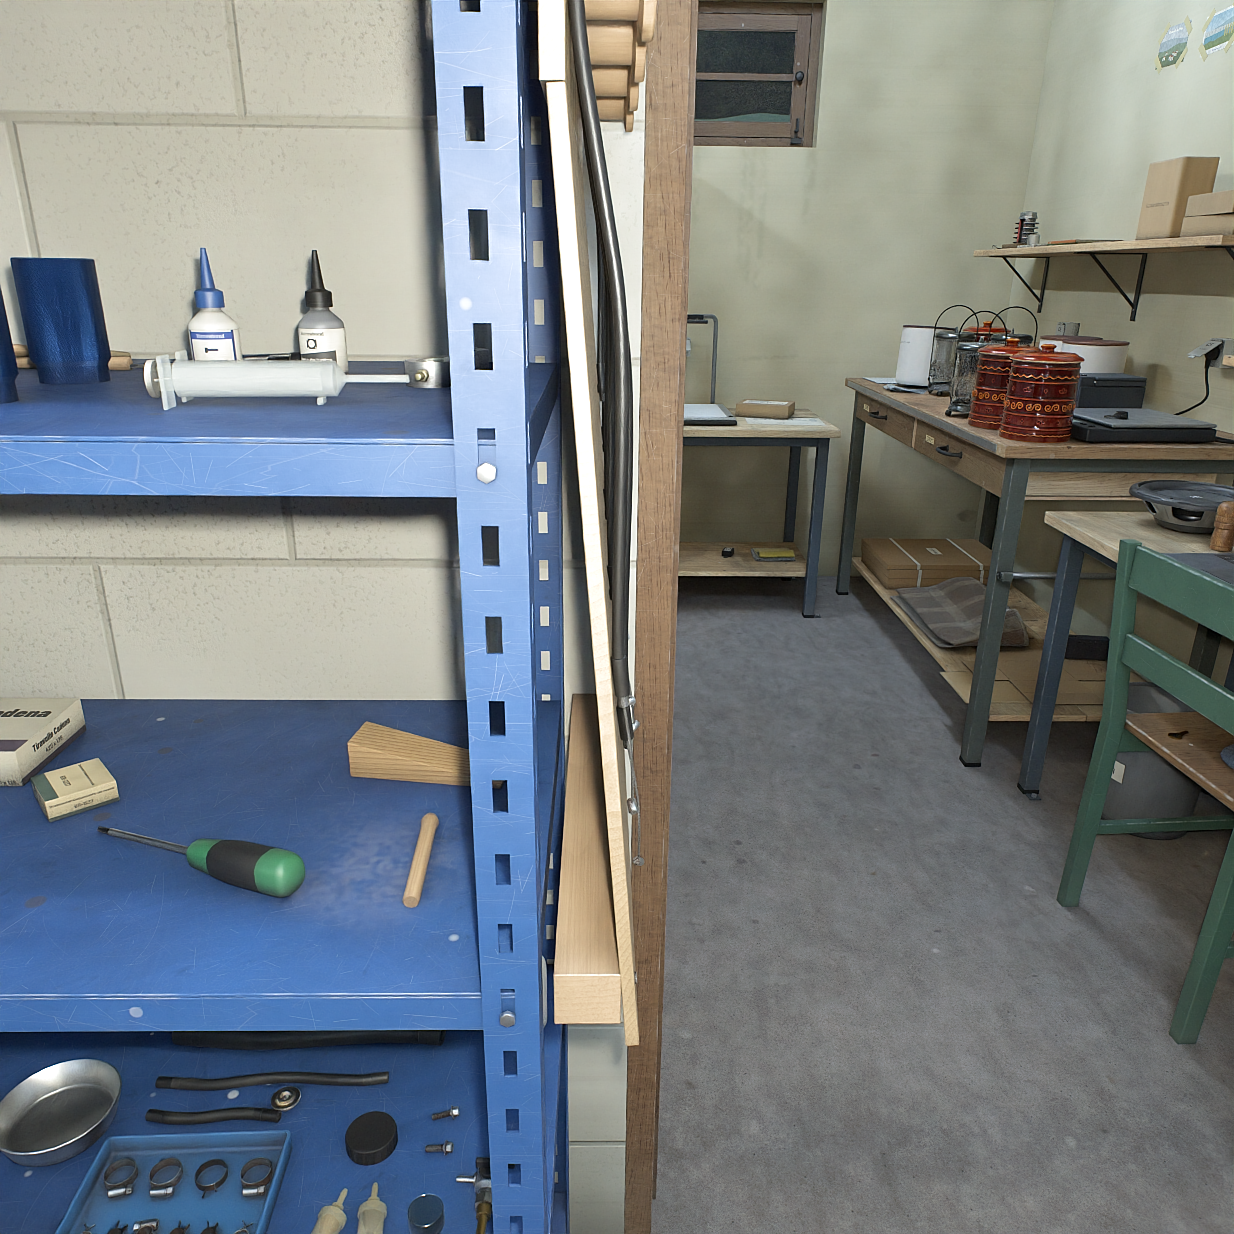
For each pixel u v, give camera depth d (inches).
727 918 78.49
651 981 45.27
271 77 31.61
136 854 28.87
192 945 25.01
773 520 164.76
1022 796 97.52
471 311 17.66
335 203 33.00
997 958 74.24
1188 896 81.99
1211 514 79.74
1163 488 86.58
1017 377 91.17
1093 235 126.60
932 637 122.13
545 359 34.80
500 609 19.77
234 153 32.40
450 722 37.57
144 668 39.09
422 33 31.23
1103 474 94.04
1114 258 121.39
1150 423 91.34
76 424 19.81
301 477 18.83
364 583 37.95
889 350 154.92
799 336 153.90
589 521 19.45
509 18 16.01
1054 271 137.44
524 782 21.24
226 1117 35.91
